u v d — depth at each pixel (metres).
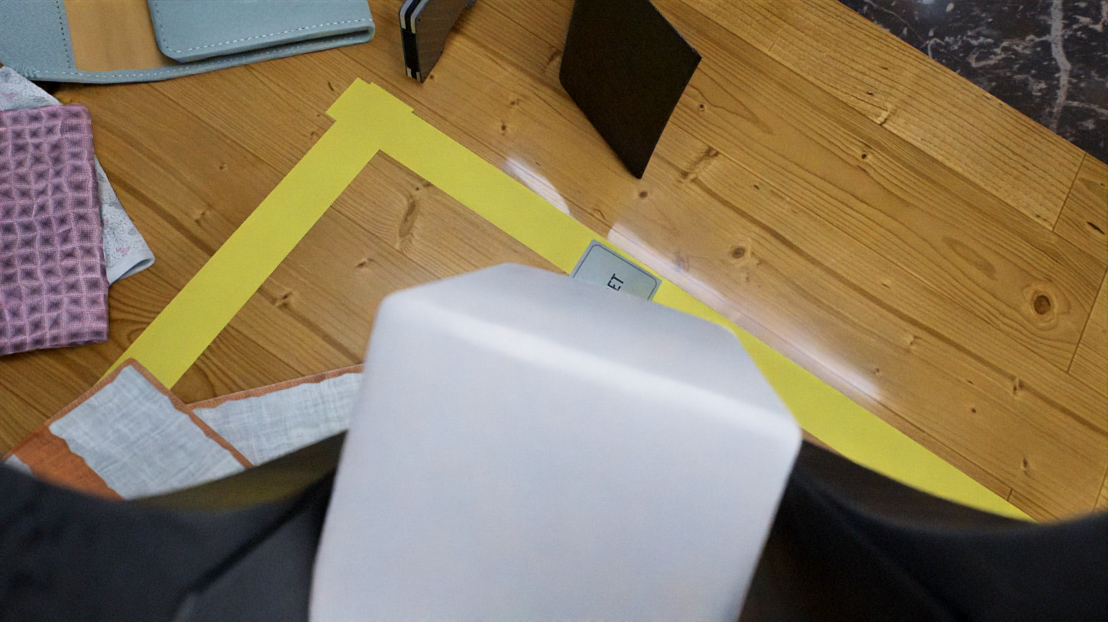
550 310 0.086
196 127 0.368
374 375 0.071
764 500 0.066
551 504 0.070
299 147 0.372
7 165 0.330
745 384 0.075
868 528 0.068
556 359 0.068
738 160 0.404
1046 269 0.409
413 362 0.070
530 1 0.418
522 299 0.088
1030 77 0.418
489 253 0.368
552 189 0.384
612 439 0.068
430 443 0.071
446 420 0.070
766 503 0.067
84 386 0.323
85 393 0.320
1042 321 0.398
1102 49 0.383
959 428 0.372
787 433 0.066
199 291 0.343
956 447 0.369
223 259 0.349
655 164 0.396
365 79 0.389
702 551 0.068
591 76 0.368
